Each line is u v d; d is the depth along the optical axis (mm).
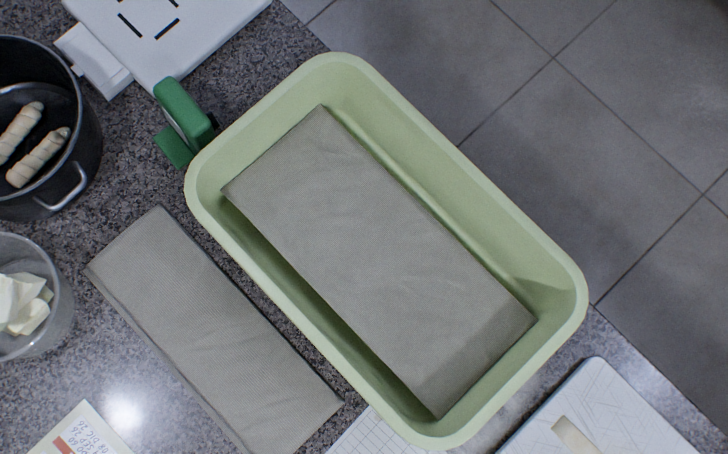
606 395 764
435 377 754
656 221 1843
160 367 779
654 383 782
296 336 788
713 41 1960
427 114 1901
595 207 1849
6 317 709
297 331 790
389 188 801
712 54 1951
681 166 1877
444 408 746
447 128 1893
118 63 831
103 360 780
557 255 710
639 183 1865
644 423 758
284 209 794
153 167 830
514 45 1950
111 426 764
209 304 784
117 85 830
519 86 1922
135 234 799
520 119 1901
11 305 716
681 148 1889
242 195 796
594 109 1911
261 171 802
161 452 759
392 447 762
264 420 756
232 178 799
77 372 777
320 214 793
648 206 1852
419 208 797
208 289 788
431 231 791
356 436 764
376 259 783
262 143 791
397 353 759
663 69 1939
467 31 1957
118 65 830
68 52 833
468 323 768
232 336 776
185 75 844
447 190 783
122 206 819
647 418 759
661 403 777
